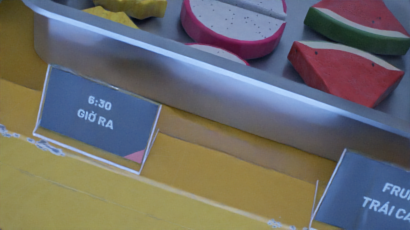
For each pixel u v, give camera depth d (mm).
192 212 482
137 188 478
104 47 503
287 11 642
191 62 478
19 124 477
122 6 575
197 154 495
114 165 472
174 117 529
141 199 485
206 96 514
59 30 502
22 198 517
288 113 507
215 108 521
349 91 555
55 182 494
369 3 641
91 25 477
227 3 610
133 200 487
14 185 509
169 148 493
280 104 502
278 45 608
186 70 501
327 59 574
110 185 482
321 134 514
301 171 522
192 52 481
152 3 579
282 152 530
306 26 634
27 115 484
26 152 479
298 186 496
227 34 569
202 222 487
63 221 524
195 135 522
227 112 521
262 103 506
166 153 489
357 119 478
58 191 501
